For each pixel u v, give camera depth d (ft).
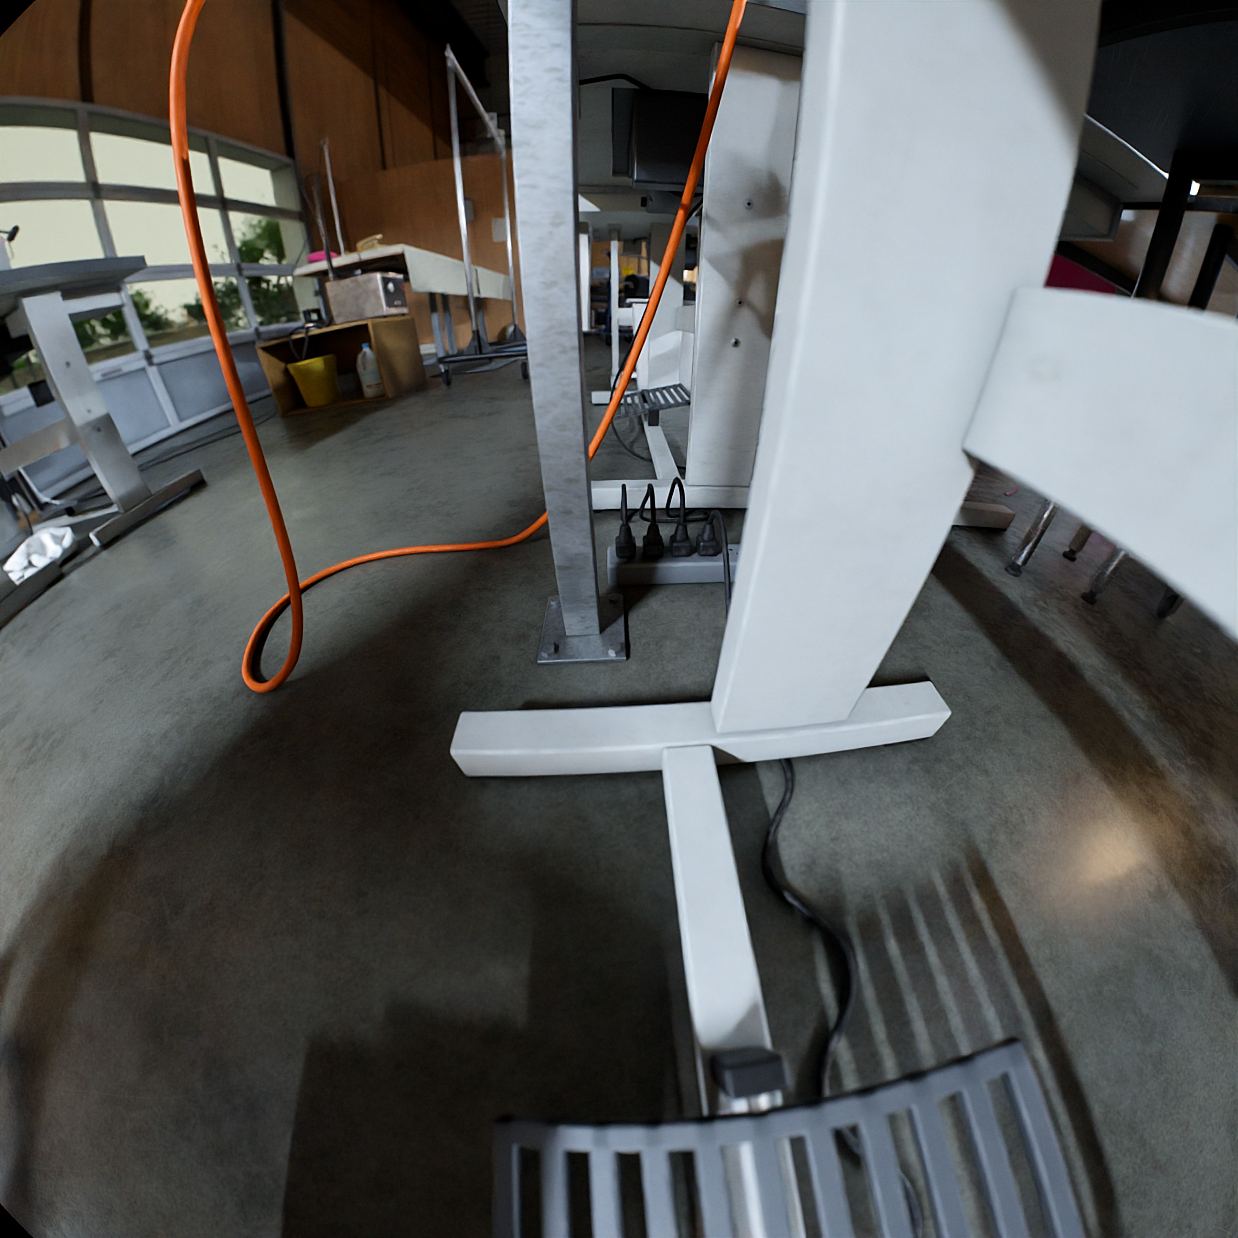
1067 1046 0.512
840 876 0.906
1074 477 0.375
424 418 4.587
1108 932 0.684
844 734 1.095
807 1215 0.370
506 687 1.360
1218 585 0.226
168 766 0.961
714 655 1.511
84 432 1.901
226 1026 0.501
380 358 5.596
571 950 0.774
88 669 1.221
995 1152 0.253
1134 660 1.516
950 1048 0.574
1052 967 0.657
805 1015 0.669
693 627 1.628
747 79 1.016
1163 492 0.272
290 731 1.145
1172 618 1.827
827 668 0.913
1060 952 0.679
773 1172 0.310
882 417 0.529
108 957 0.496
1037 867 0.861
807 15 0.706
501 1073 0.568
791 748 1.111
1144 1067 0.412
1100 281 2.337
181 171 0.419
